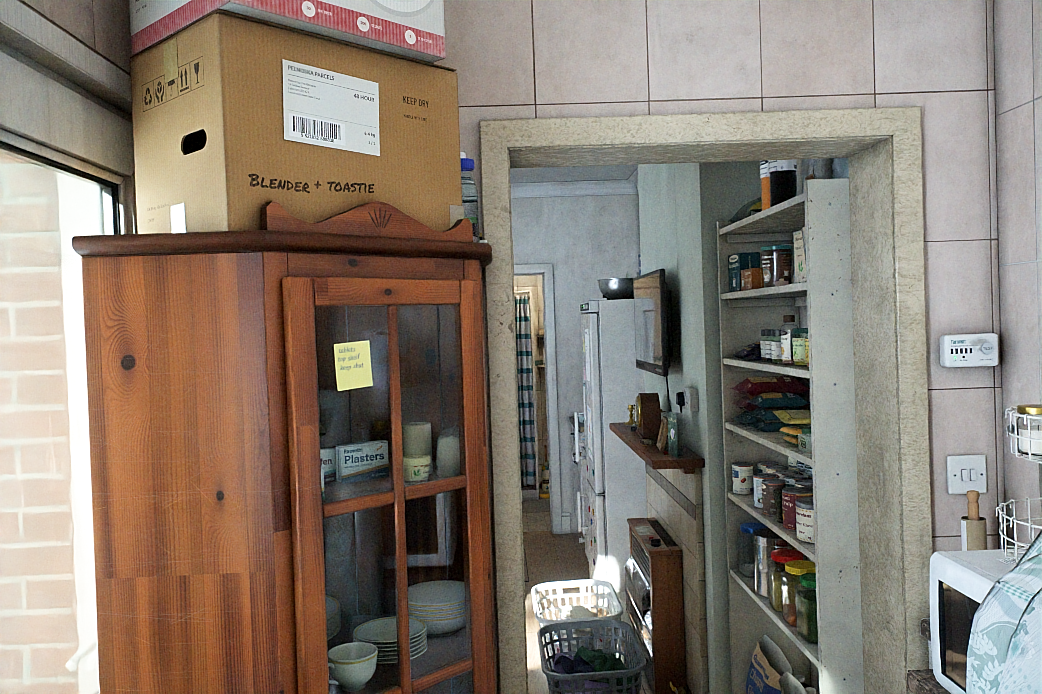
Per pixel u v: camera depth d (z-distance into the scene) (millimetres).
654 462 3378
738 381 3283
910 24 1965
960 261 1978
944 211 1975
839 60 1962
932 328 1979
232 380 1349
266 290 1350
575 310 6814
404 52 1576
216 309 1347
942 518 1988
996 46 1964
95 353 1343
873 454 2111
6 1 1212
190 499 1351
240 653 1357
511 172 6232
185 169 1424
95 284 1341
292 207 1420
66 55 1375
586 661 3798
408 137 1596
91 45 1474
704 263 3319
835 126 1949
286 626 1369
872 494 2125
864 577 2192
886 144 1984
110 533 1349
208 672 1356
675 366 3886
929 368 1980
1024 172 1876
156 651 1354
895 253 1968
